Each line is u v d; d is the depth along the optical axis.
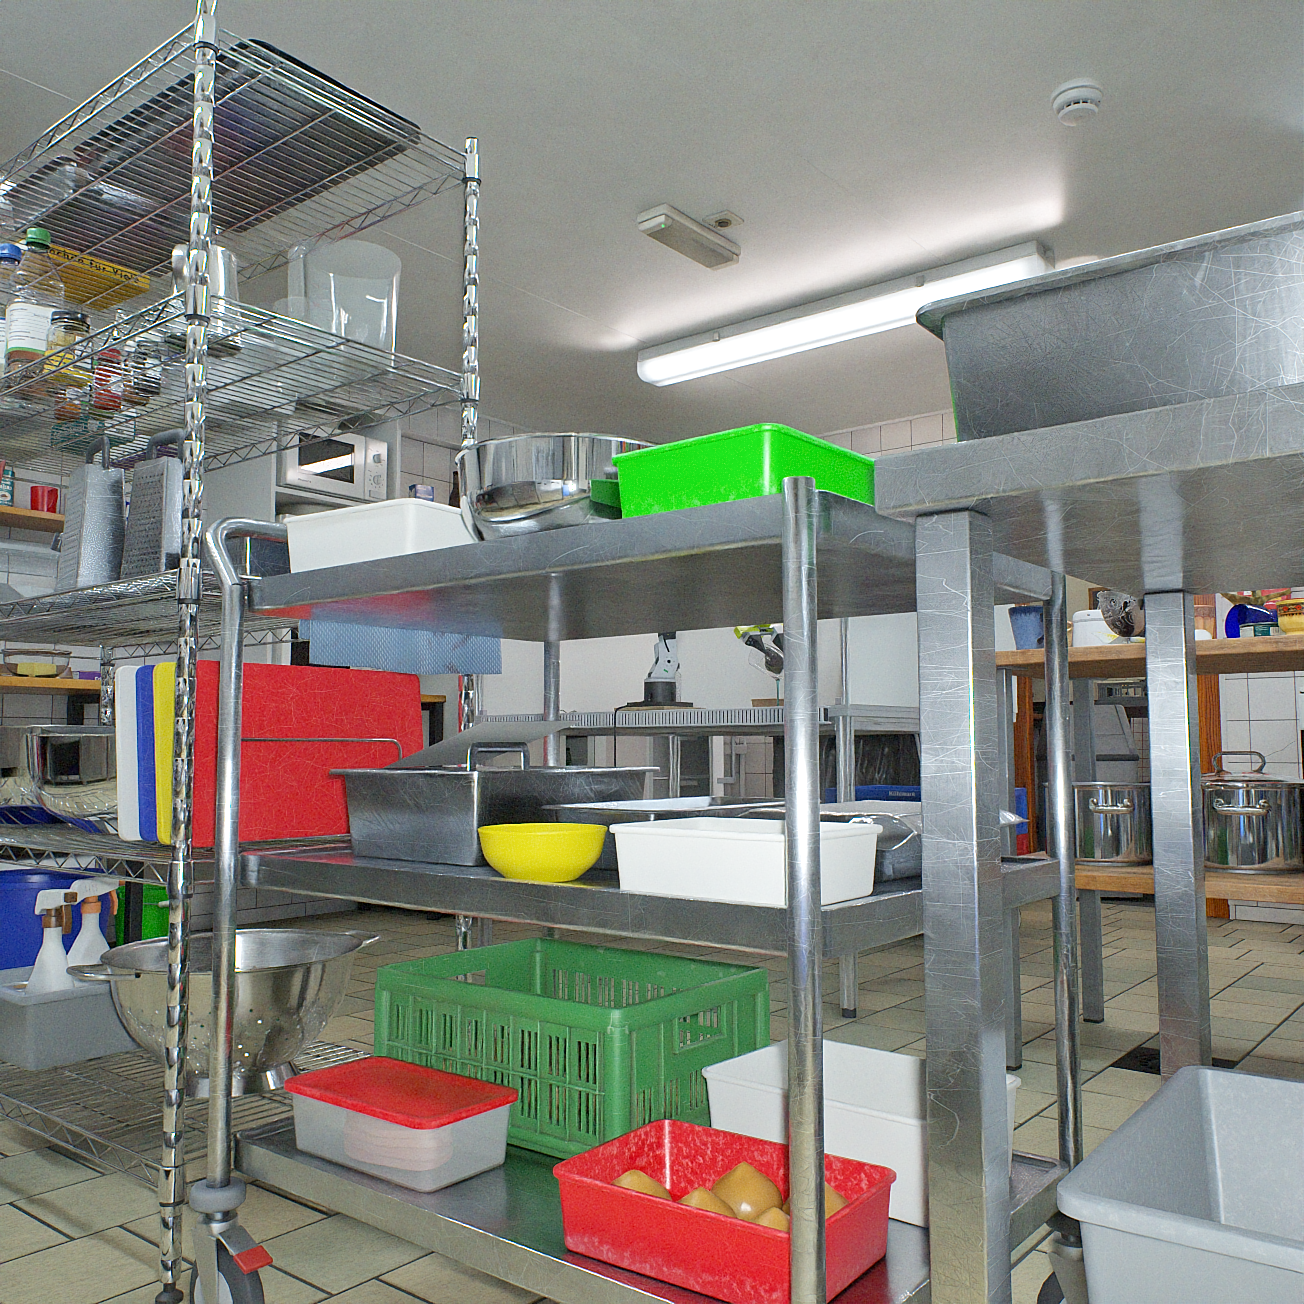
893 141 2.957
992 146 2.982
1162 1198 0.934
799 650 0.845
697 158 3.040
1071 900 1.238
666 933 0.935
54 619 2.016
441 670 1.659
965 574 0.764
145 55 2.578
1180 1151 0.991
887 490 0.781
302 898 4.590
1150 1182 0.913
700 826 1.116
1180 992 1.148
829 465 0.989
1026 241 3.544
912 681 3.139
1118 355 0.725
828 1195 1.001
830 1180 1.056
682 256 3.648
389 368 1.731
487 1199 1.139
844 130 2.903
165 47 1.578
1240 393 0.648
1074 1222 1.195
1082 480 0.700
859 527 0.921
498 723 1.323
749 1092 1.193
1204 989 1.152
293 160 1.895
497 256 3.644
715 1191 1.044
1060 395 0.746
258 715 1.621
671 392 5.047
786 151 3.004
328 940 1.925
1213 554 0.956
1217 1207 1.049
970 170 3.106
